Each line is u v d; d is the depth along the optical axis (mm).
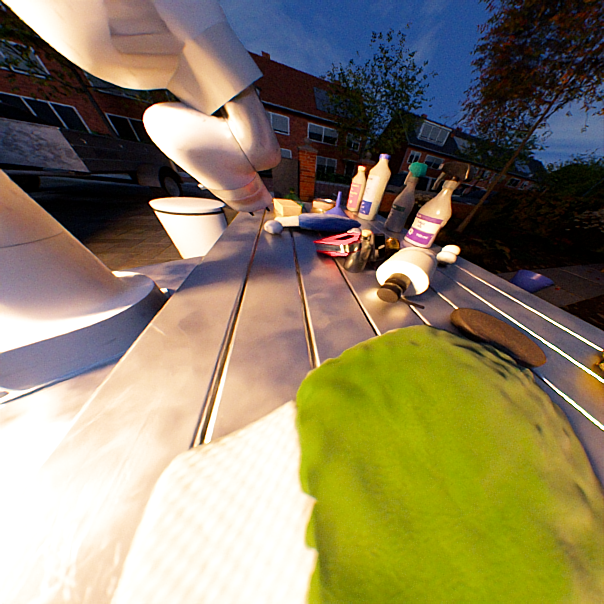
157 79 138
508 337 196
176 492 72
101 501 80
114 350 185
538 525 75
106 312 171
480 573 66
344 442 87
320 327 188
